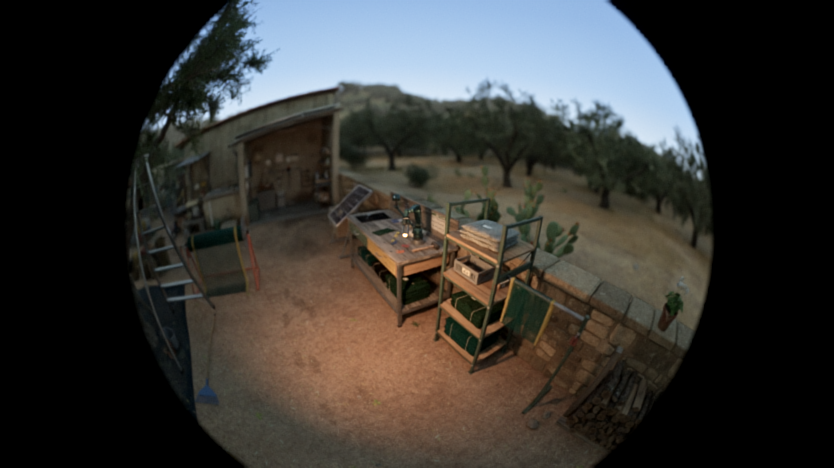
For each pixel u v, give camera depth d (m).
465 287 1.996
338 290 3.334
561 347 1.732
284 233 5.141
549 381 1.408
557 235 4.043
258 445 0.863
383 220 3.534
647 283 3.119
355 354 2.260
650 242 5.144
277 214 6.411
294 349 2.160
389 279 2.960
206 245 2.605
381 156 24.202
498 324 2.049
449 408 1.675
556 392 1.645
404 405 1.704
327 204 7.440
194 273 2.976
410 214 3.516
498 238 1.761
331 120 6.187
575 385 1.539
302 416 1.383
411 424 1.504
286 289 3.186
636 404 0.653
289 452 0.946
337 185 6.634
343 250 4.228
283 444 1.005
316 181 6.448
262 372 1.719
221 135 5.422
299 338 2.338
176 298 1.849
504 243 1.594
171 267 1.646
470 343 2.100
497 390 1.829
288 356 2.042
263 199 6.690
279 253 4.212
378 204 4.547
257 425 1.078
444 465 1.078
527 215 4.136
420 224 2.763
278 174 7.080
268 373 1.737
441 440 1.338
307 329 2.505
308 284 3.387
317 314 2.790
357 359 2.196
